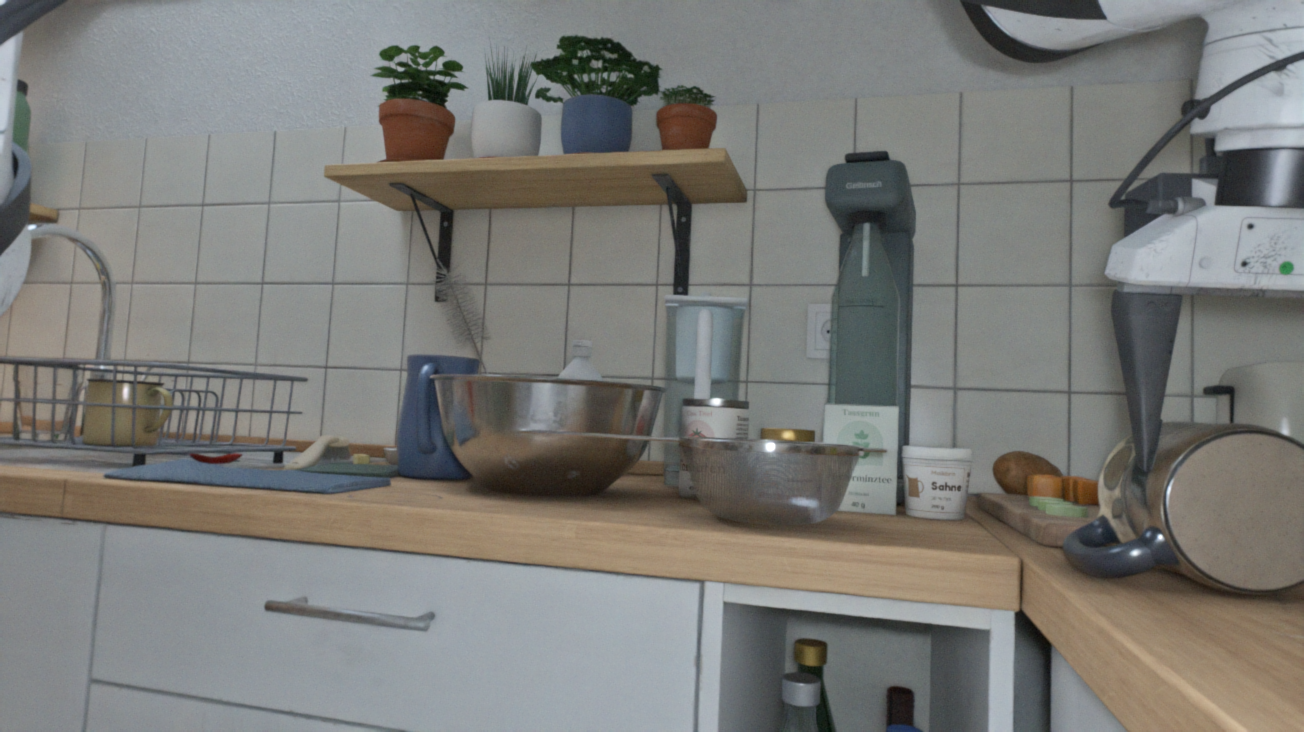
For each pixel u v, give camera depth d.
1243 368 0.976
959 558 0.575
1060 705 0.540
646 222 1.306
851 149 1.232
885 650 1.119
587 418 0.794
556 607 0.670
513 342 1.348
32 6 0.261
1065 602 0.442
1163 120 1.125
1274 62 0.387
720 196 1.236
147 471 0.821
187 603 0.763
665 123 1.173
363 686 0.709
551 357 1.328
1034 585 0.525
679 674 0.639
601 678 0.655
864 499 0.828
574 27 1.376
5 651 0.814
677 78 1.320
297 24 1.525
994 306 1.160
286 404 1.451
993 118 1.183
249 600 0.746
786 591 0.623
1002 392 1.148
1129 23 0.413
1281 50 0.397
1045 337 1.139
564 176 1.172
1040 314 1.144
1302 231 0.422
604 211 1.327
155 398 1.011
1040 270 1.149
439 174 1.191
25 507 0.797
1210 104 0.401
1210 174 0.498
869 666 1.122
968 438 1.154
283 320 1.468
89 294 1.590
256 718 0.733
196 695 0.752
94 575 0.794
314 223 1.469
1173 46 1.135
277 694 0.730
